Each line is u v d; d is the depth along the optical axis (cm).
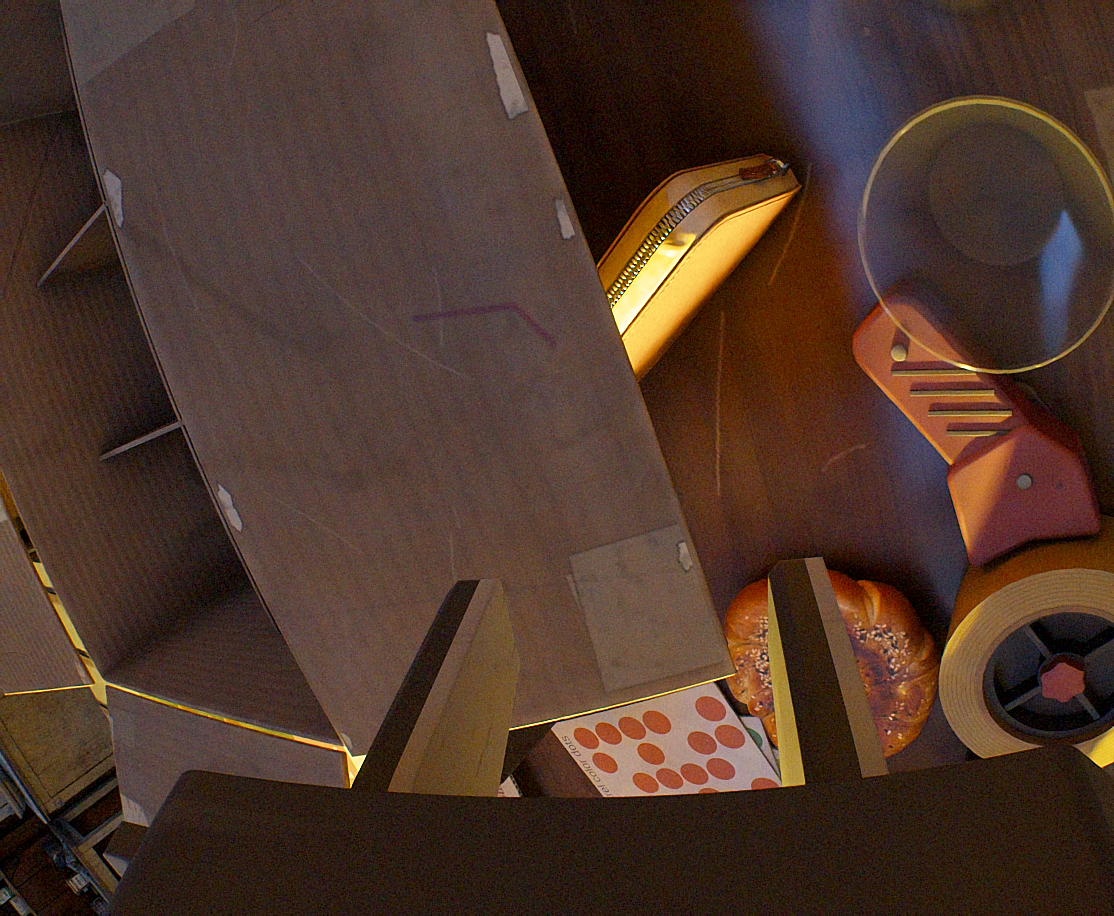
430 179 20.7
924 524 33.8
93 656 42.4
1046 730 28.8
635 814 6.5
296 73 20.2
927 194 28.6
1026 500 27.5
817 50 28.5
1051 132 25.0
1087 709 27.5
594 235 36.9
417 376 22.1
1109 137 23.8
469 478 22.8
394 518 23.4
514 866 6.1
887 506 34.5
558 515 22.8
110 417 46.5
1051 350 28.2
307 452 23.1
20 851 282.8
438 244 21.1
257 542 24.1
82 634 42.1
